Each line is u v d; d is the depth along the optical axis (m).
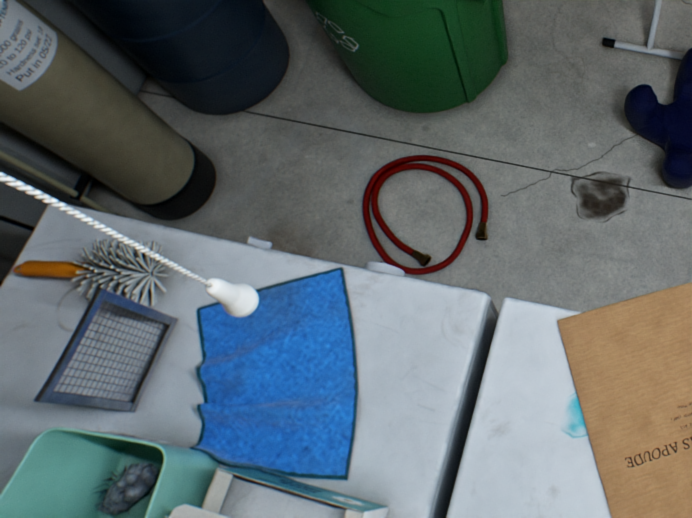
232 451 0.866
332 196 2.065
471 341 0.932
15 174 1.784
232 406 0.868
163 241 0.978
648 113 2.004
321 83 2.216
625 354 0.923
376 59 1.875
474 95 2.146
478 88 2.162
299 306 0.943
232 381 0.899
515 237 2.025
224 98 2.080
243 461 0.855
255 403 0.891
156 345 0.908
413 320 0.941
